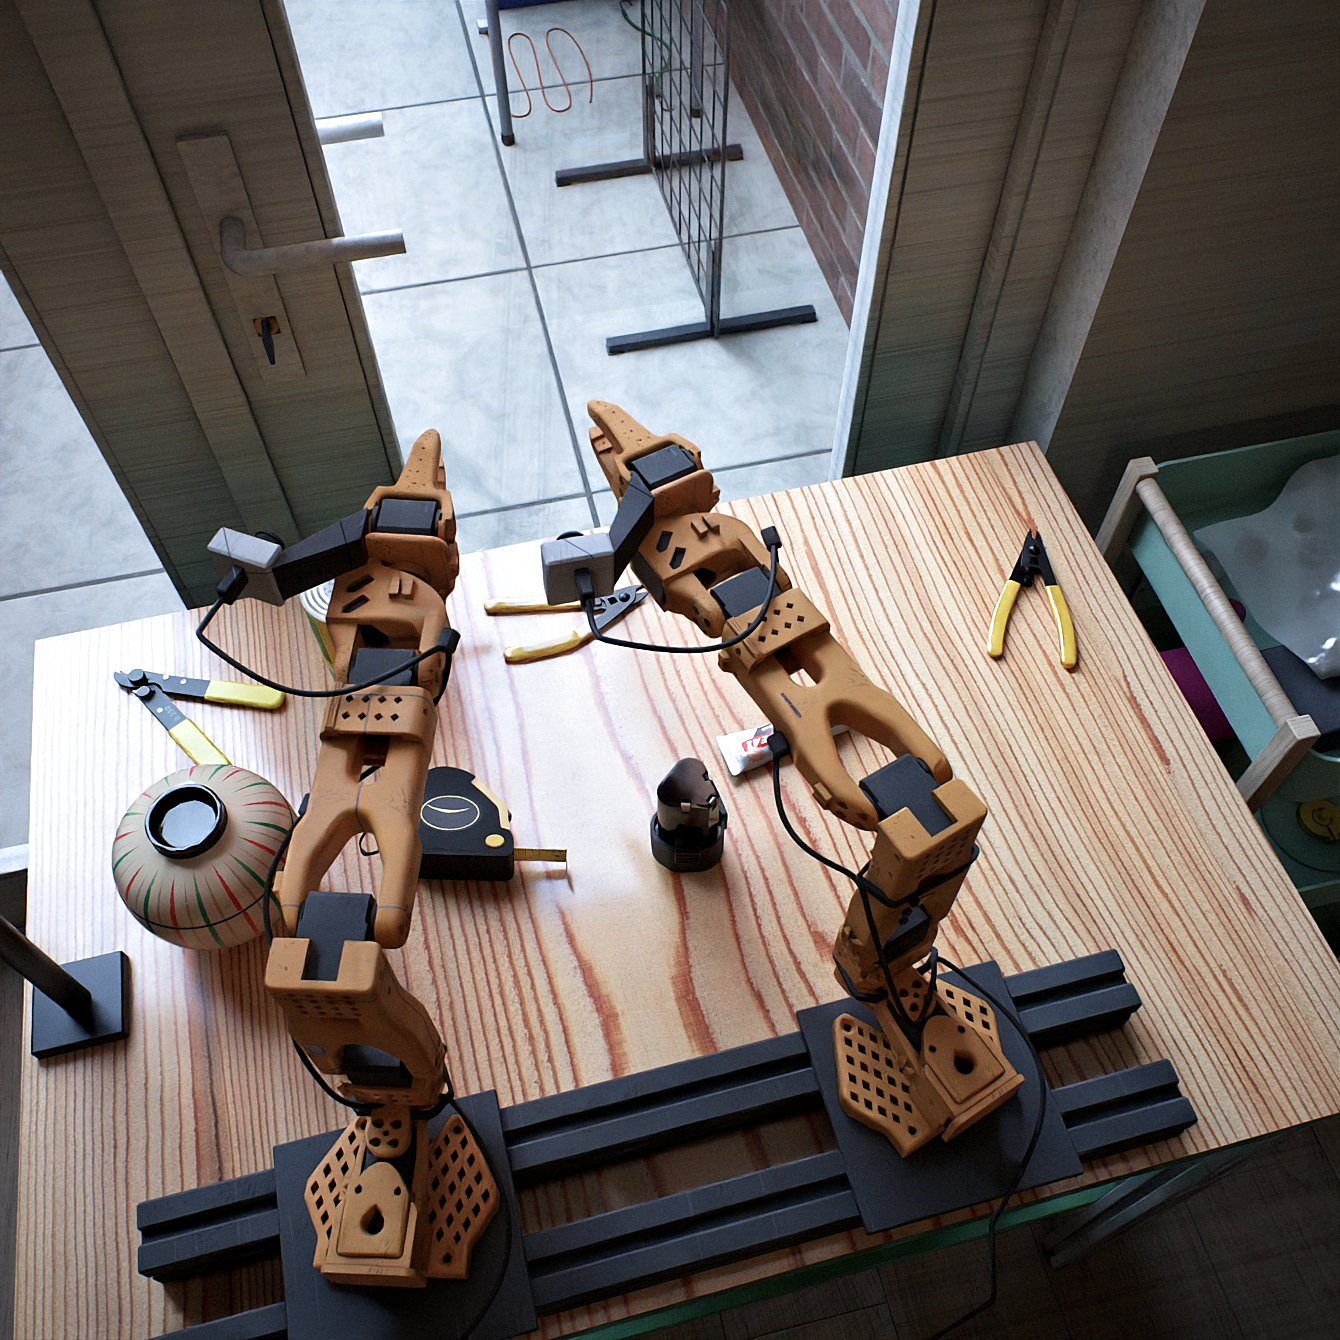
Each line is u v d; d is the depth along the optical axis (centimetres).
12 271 90.1
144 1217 73.0
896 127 97.9
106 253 90.3
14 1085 156.9
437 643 64.3
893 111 97.9
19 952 74.4
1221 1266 144.4
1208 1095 80.4
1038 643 100.3
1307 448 116.1
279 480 112.4
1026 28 92.6
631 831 91.2
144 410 102.5
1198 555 104.1
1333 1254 145.0
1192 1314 141.6
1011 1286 143.4
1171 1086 77.2
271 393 104.1
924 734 62.0
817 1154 78.5
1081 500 127.0
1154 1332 140.7
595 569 64.2
